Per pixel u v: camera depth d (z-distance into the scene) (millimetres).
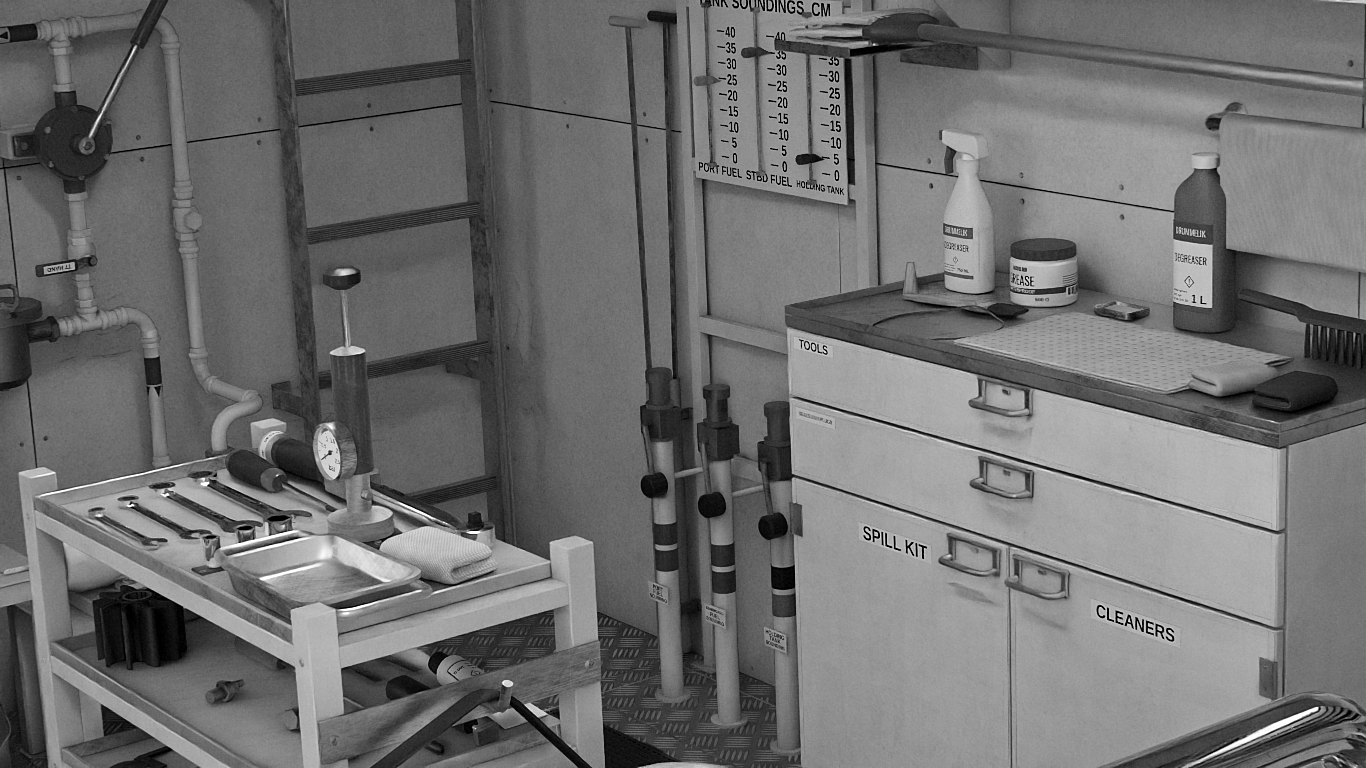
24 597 4300
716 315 4833
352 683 2648
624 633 5228
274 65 5039
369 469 2540
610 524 5259
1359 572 3333
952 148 4012
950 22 4170
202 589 2421
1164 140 3841
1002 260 4173
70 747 2799
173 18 4894
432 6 5231
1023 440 3568
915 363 3722
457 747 2468
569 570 2412
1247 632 3293
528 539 5532
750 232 4702
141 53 4867
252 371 5128
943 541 3745
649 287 4994
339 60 5124
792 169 4512
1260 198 3606
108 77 4835
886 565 3862
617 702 4858
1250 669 3301
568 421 5317
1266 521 3233
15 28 4570
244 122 5022
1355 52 3528
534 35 5156
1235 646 3315
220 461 2849
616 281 5081
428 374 5379
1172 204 3852
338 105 5140
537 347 5362
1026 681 3654
